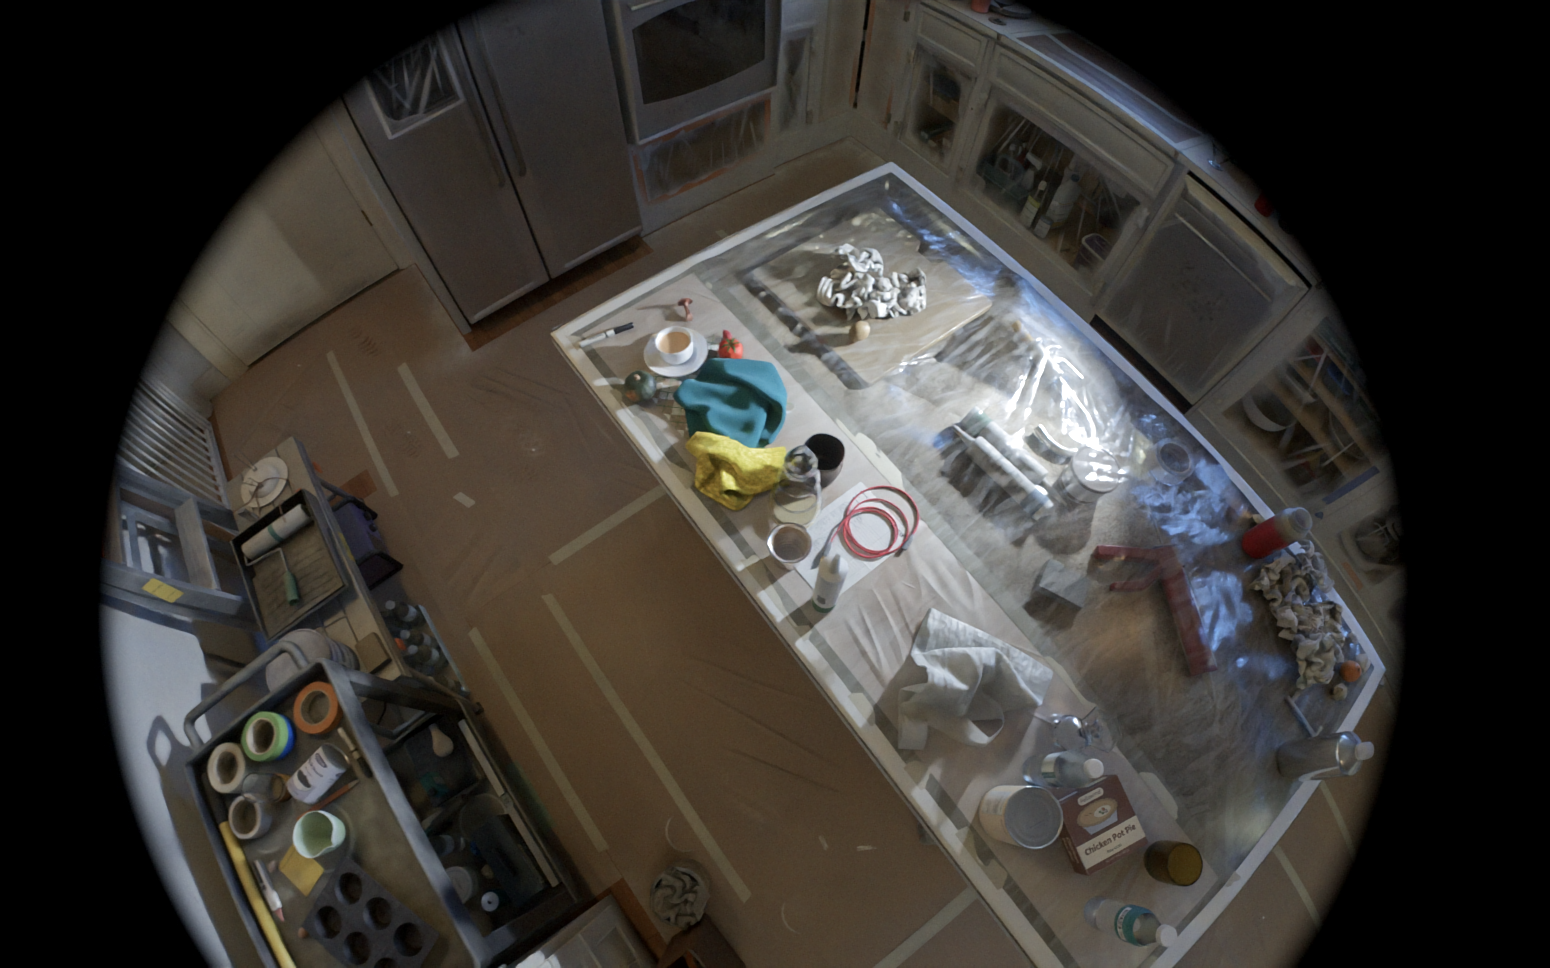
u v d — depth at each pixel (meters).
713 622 2.071
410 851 1.112
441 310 2.526
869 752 1.055
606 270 2.582
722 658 2.032
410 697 1.497
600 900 1.797
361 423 2.342
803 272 1.373
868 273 1.373
